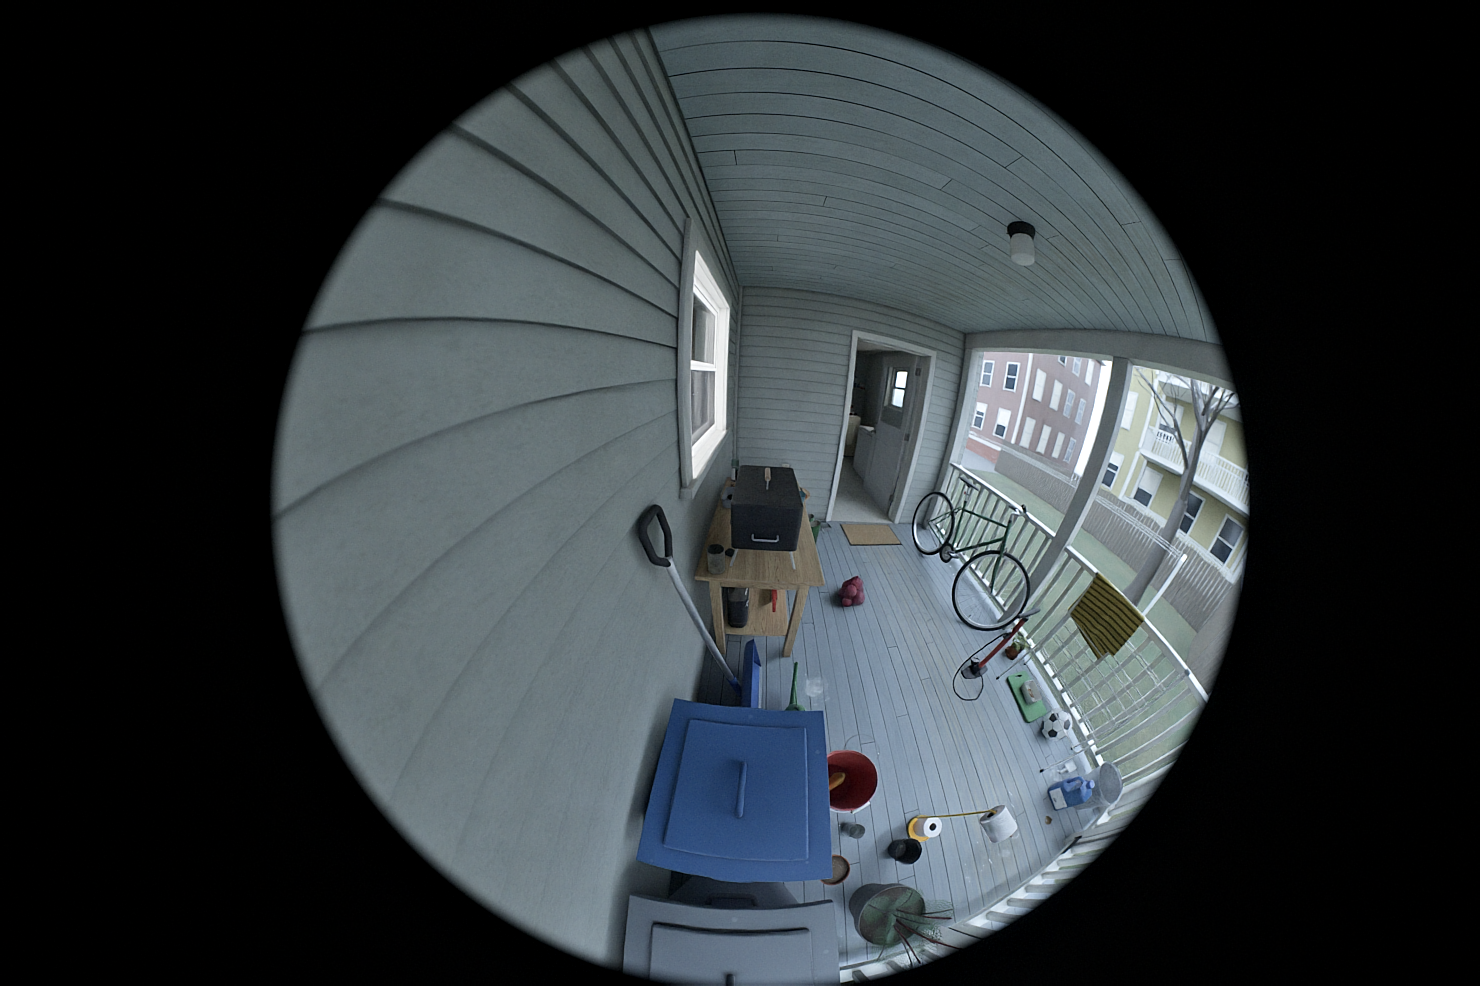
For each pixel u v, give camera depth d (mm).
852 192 511
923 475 2678
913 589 1967
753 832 280
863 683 1253
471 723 95
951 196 350
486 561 172
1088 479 798
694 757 450
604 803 235
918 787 627
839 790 697
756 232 926
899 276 1183
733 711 600
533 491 252
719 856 220
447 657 98
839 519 3012
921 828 405
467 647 123
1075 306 490
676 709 584
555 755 190
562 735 222
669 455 787
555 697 234
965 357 1956
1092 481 767
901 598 1882
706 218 650
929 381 2155
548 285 185
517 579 212
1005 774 498
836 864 339
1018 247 354
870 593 1953
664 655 728
